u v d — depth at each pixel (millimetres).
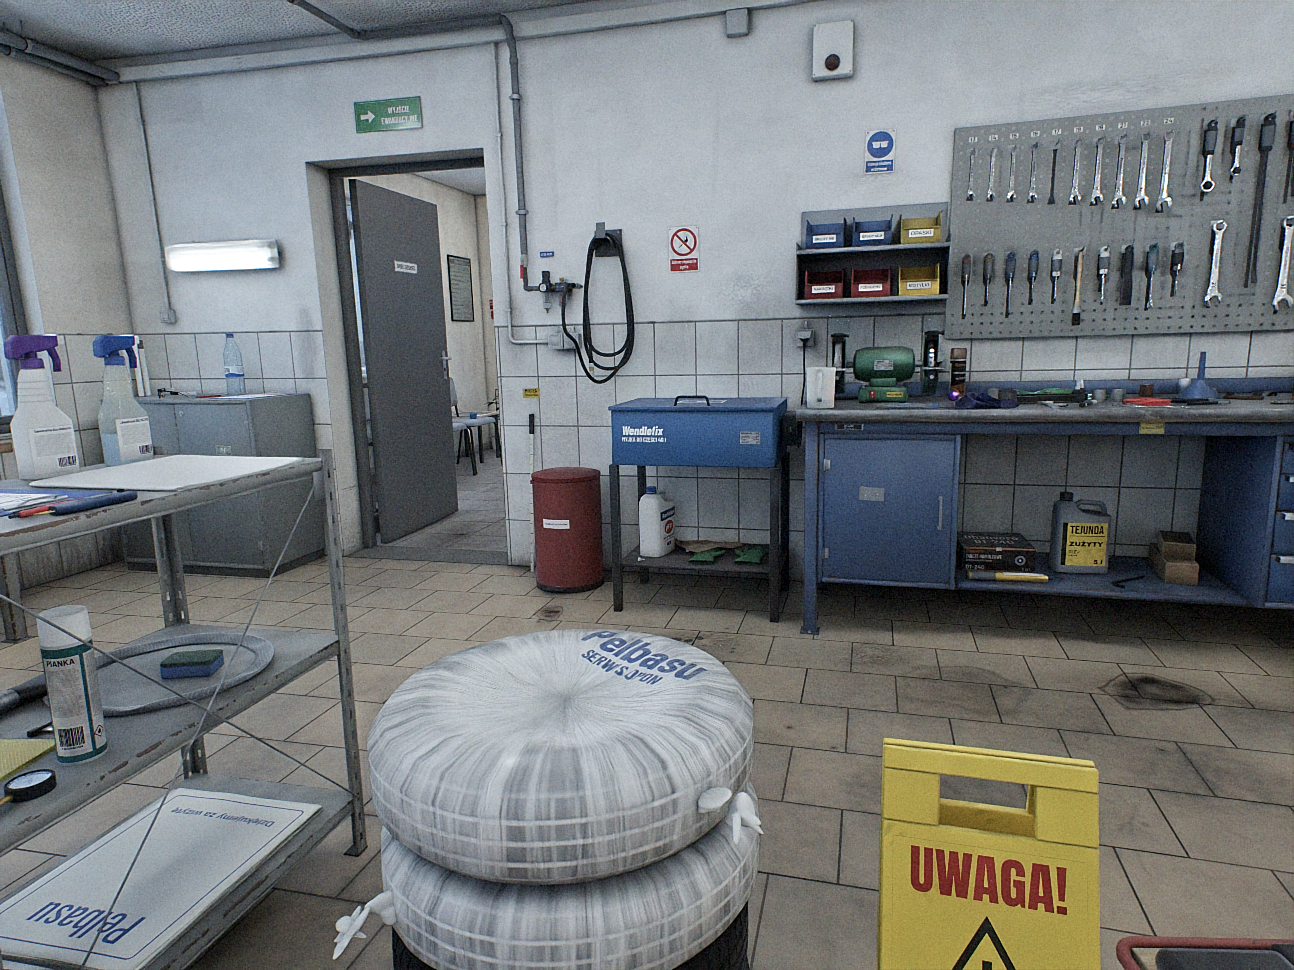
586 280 3784
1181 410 2694
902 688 2691
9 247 4062
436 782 1037
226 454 4046
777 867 1809
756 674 2822
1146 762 2221
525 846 996
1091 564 3125
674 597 3669
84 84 4319
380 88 3971
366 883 1794
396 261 4791
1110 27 3169
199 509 4150
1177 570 2986
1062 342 3396
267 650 1705
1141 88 3177
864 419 2957
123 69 4266
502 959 1028
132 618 3584
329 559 1803
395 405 4803
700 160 3642
